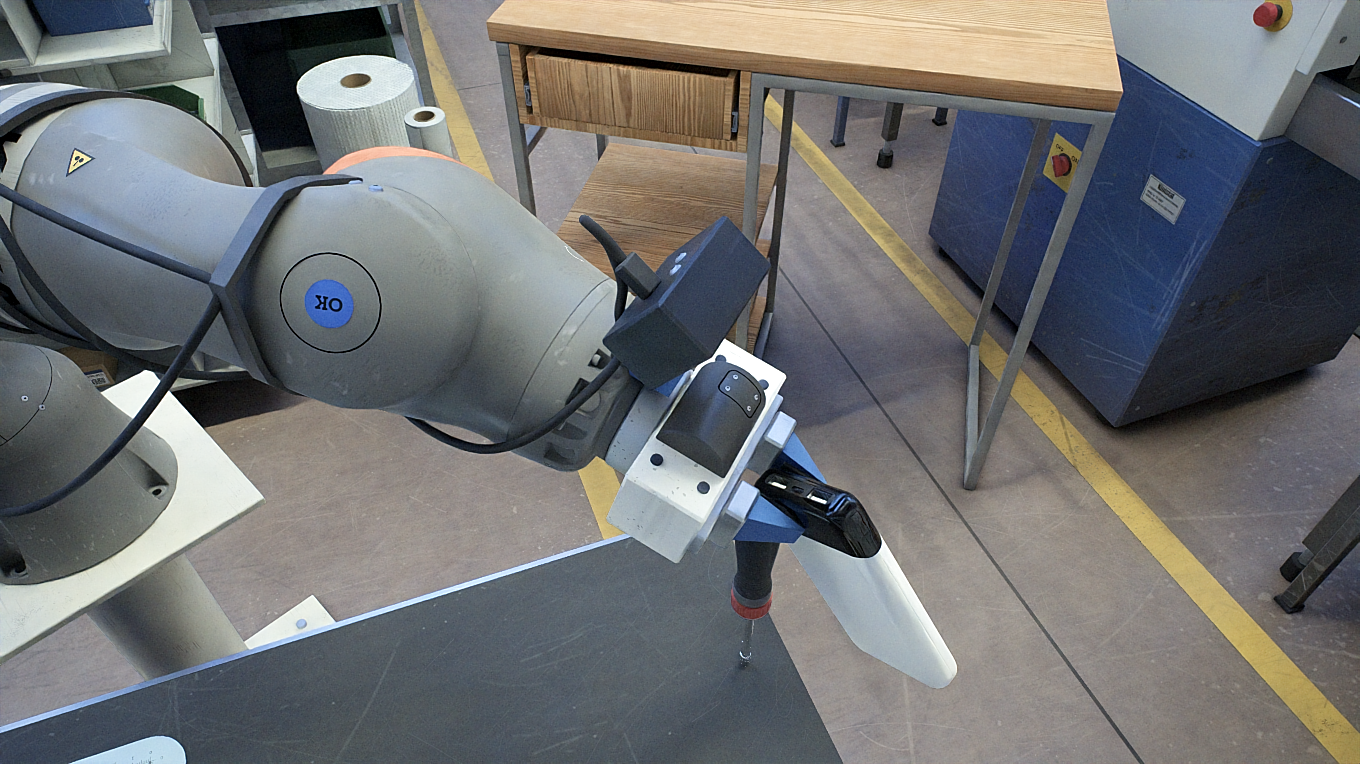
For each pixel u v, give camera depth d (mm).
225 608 1863
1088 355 2186
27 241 439
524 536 1989
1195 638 1825
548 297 427
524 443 430
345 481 2096
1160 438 2200
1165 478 2113
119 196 417
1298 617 1860
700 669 783
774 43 1503
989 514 2037
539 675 778
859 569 434
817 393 2302
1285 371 2281
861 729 1687
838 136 3121
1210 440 2197
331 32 2942
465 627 811
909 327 2483
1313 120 1594
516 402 426
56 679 1756
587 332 426
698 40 1510
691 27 1545
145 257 385
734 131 1584
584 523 2014
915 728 1689
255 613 1855
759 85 1518
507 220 436
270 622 1840
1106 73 1427
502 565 1936
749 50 1485
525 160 1746
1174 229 1854
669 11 1590
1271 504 2062
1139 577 1924
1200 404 2281
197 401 2274
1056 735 1683
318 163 2783
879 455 2157
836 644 1809
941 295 2579
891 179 3004
